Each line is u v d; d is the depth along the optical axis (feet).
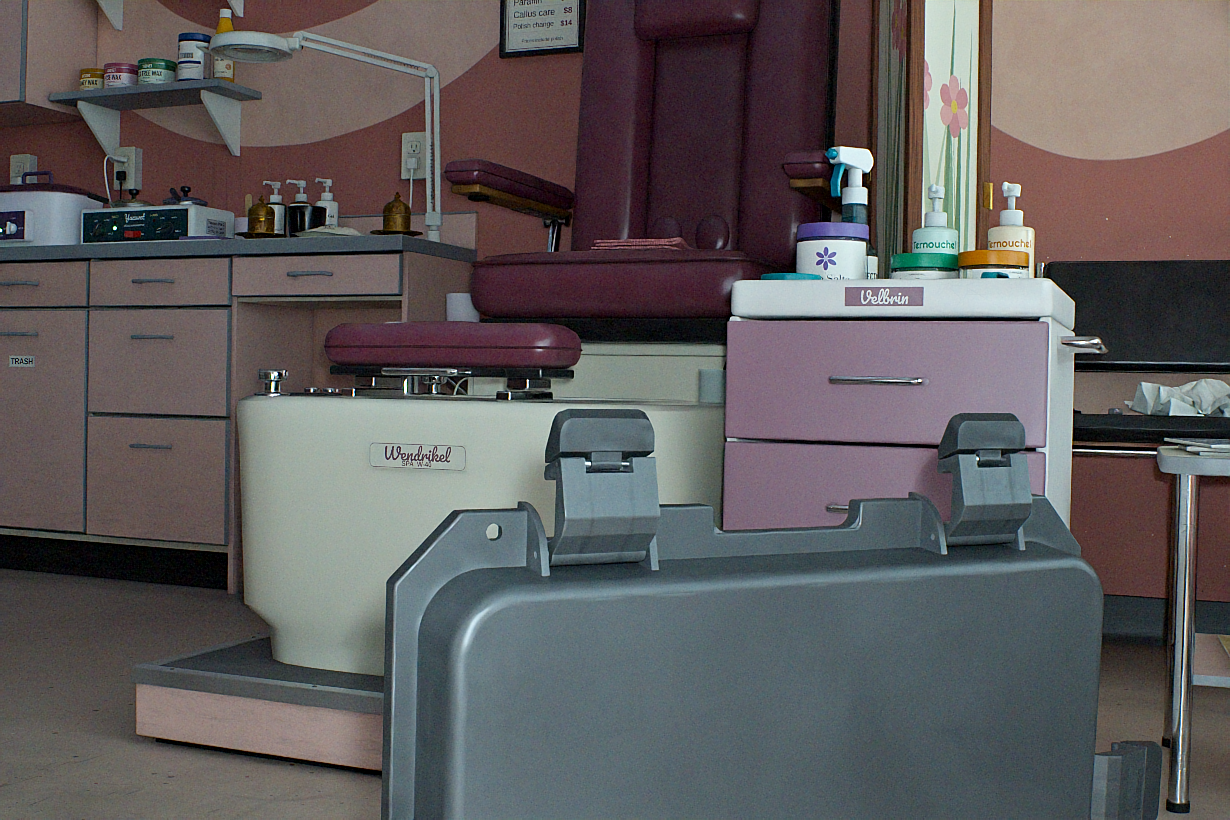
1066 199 9.890
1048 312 5.044
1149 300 9.337
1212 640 6.580
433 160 11.774
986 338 5.065
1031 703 2.420
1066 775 2.473
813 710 2.196
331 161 12.147
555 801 1.988
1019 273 5.558
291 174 12.302
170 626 9.673
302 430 6.462
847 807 2.240
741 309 5.448
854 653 2.228
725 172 9.471
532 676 1.960
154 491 11.421
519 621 1.946
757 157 9.279
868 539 2.372
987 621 2.360
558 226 10.120
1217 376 9.527
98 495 11.641
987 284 5.100
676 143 9.619
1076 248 9.868
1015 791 2.415
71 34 12.785
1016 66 10.008
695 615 2.082
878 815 2.272
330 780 6.027
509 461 6.076
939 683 2.317
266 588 6.606
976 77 8.653
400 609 1.983
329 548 6.437
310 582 6.485
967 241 8.608
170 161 12.794
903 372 5.178
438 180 11.430
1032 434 5.007
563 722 1.987
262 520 6.601
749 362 5.396
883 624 2.253
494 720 1.936
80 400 11.706
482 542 2.037
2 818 5.358
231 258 11.153
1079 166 9.854
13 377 11.984
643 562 2.131
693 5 9.421
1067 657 2.456
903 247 6.612
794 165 8.003
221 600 10.871
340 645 6.545
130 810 5.519
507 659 1.940
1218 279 9.200
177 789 5.826
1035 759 2.433
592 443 2.042
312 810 5.595
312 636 6.604
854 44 10.444
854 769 2.242
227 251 11.080
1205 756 6.653
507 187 9.147
